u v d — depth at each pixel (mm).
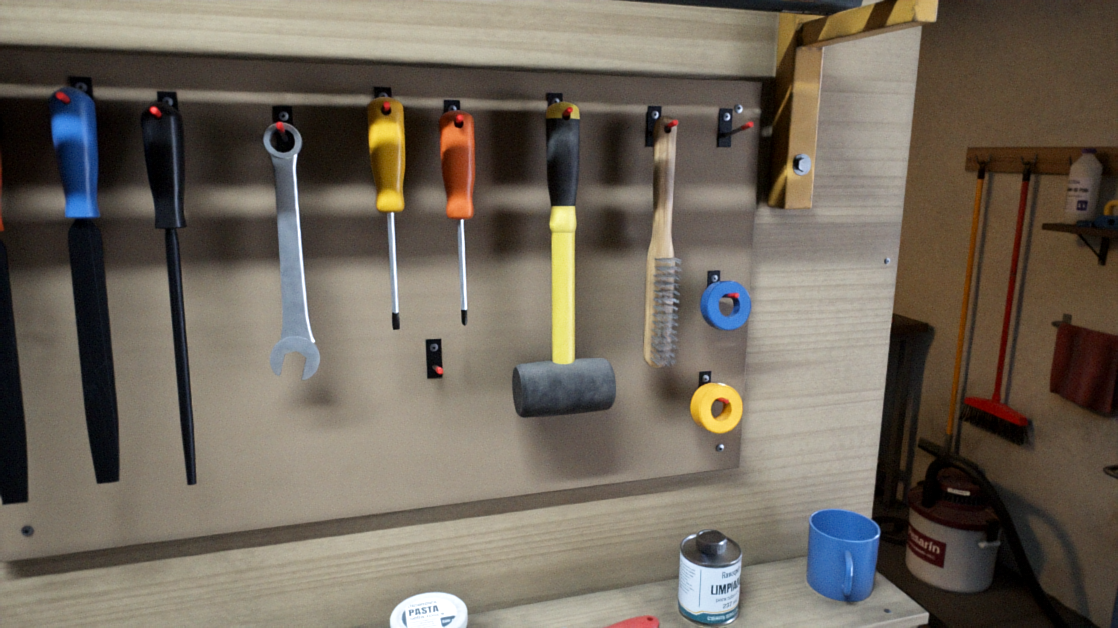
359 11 695
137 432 698
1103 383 2302
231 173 676
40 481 682
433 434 785
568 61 762
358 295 732
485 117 733
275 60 682
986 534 2567
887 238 925
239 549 765
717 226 834
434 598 785
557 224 734
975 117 2820
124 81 637
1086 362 2347
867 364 956
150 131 612
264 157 682
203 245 682
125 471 702
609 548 897
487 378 790
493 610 868
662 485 901
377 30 703
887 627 842
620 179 788
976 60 2802
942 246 3012
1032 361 2638
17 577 708
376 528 804
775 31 823
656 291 782
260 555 773
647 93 778
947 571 2618
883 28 674
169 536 726
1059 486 2562
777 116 831
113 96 637
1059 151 2474
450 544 834
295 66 674
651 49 786
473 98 726
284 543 778
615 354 829
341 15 691
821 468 969
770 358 910
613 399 767
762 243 874
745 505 945
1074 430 2497
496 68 742
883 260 930
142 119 612
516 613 847
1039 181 2574
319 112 688
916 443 3212
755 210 862
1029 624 2458
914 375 3202
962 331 2862
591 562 894
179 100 652
